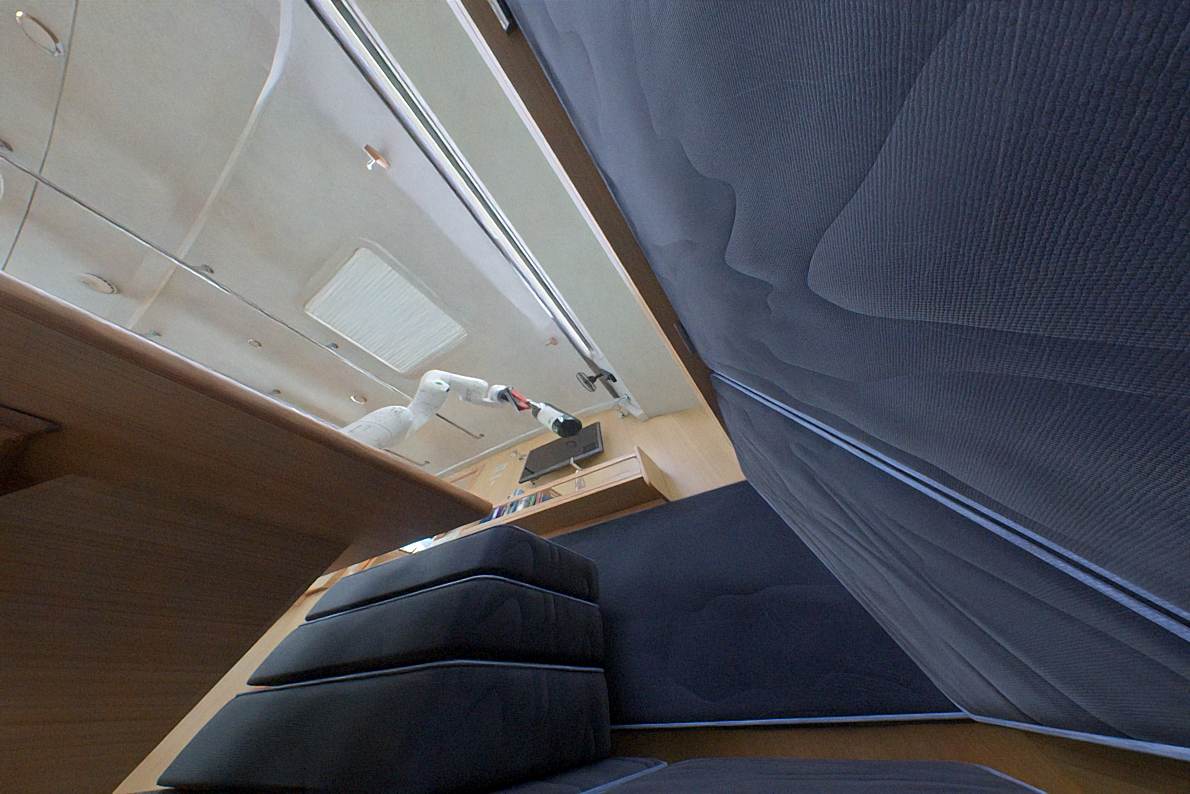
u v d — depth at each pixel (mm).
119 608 254
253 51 731
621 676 464
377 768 223
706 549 574
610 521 790
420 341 1379
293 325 1323
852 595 408
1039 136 50
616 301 871
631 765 321
